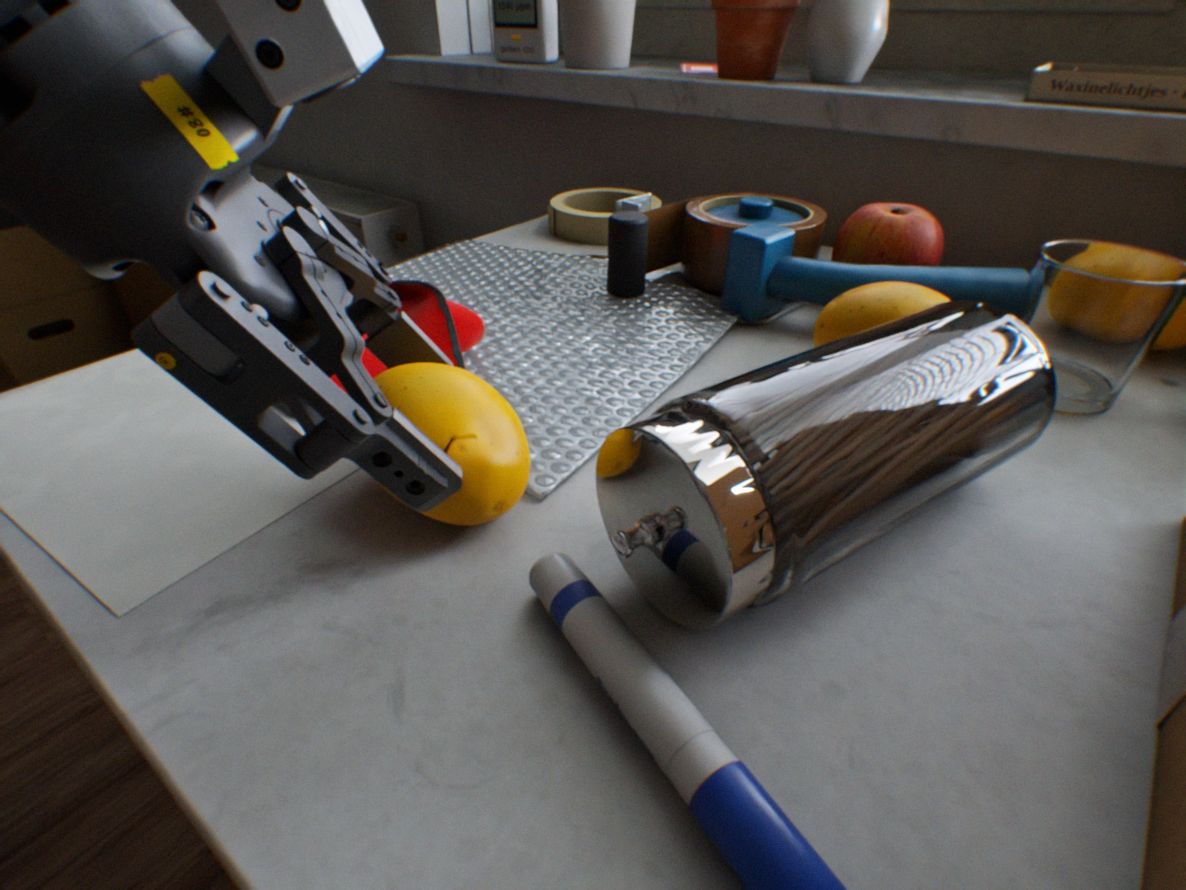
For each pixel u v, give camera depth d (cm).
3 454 30.5
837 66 54.7
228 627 22.1
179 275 18.0
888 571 24.4
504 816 17.0
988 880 15.8
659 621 22.4
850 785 17.7
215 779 17.8
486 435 24.5
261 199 22.1
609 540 25.7
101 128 16.0
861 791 17.6
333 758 18.3
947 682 20.4
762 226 41.1
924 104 49.0
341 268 24.4
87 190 16.5
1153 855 15.6
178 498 27.8
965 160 53.8
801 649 21.4
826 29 53.3
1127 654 21.3
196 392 16.7
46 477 29.0
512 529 26.3
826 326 34.7
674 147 69.5
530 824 16.9
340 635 21.9
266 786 17.7
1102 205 49.7
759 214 45.2
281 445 17.9
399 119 94.3
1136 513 27.2
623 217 43.1
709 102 59.1
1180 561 24.2
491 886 15.7
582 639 20.1
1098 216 50.1
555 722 19.2
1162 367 38.0
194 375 16.5
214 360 16.4
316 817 17.0
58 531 26.0
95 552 25.1
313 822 16.9
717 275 44.9
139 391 35.4
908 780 17.8
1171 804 15.9
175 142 16.8
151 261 17.7
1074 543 25.6
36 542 25.6
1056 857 16.2
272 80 15.4
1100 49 57.6
